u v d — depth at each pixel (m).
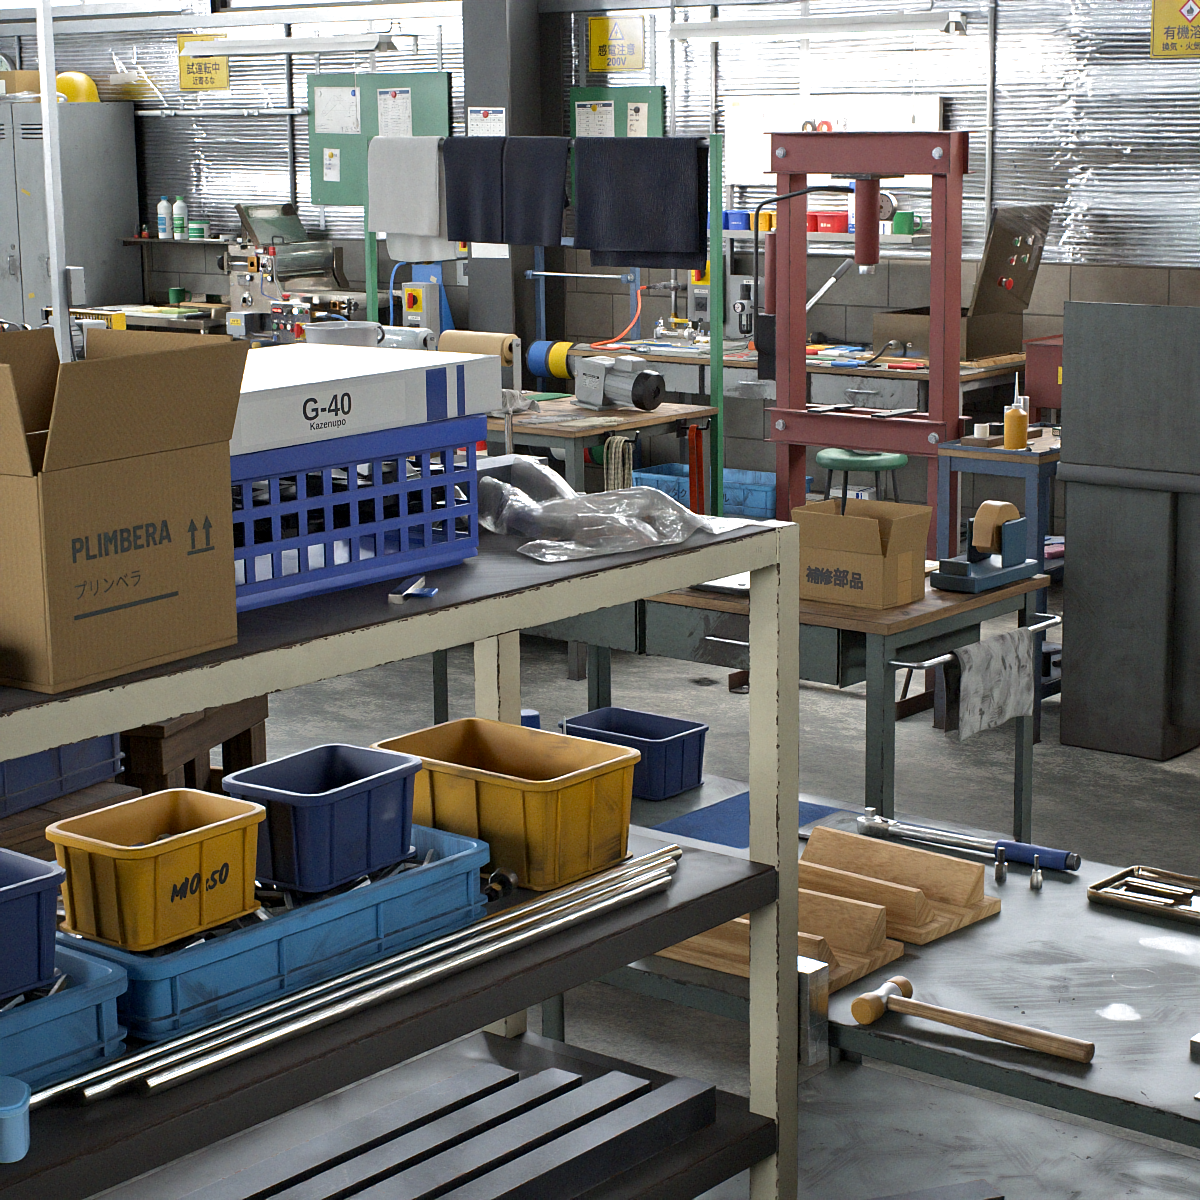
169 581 2.333
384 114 11.635
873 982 3.391
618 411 8.200
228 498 2.391
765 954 3.164
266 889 2.822
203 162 12.520
